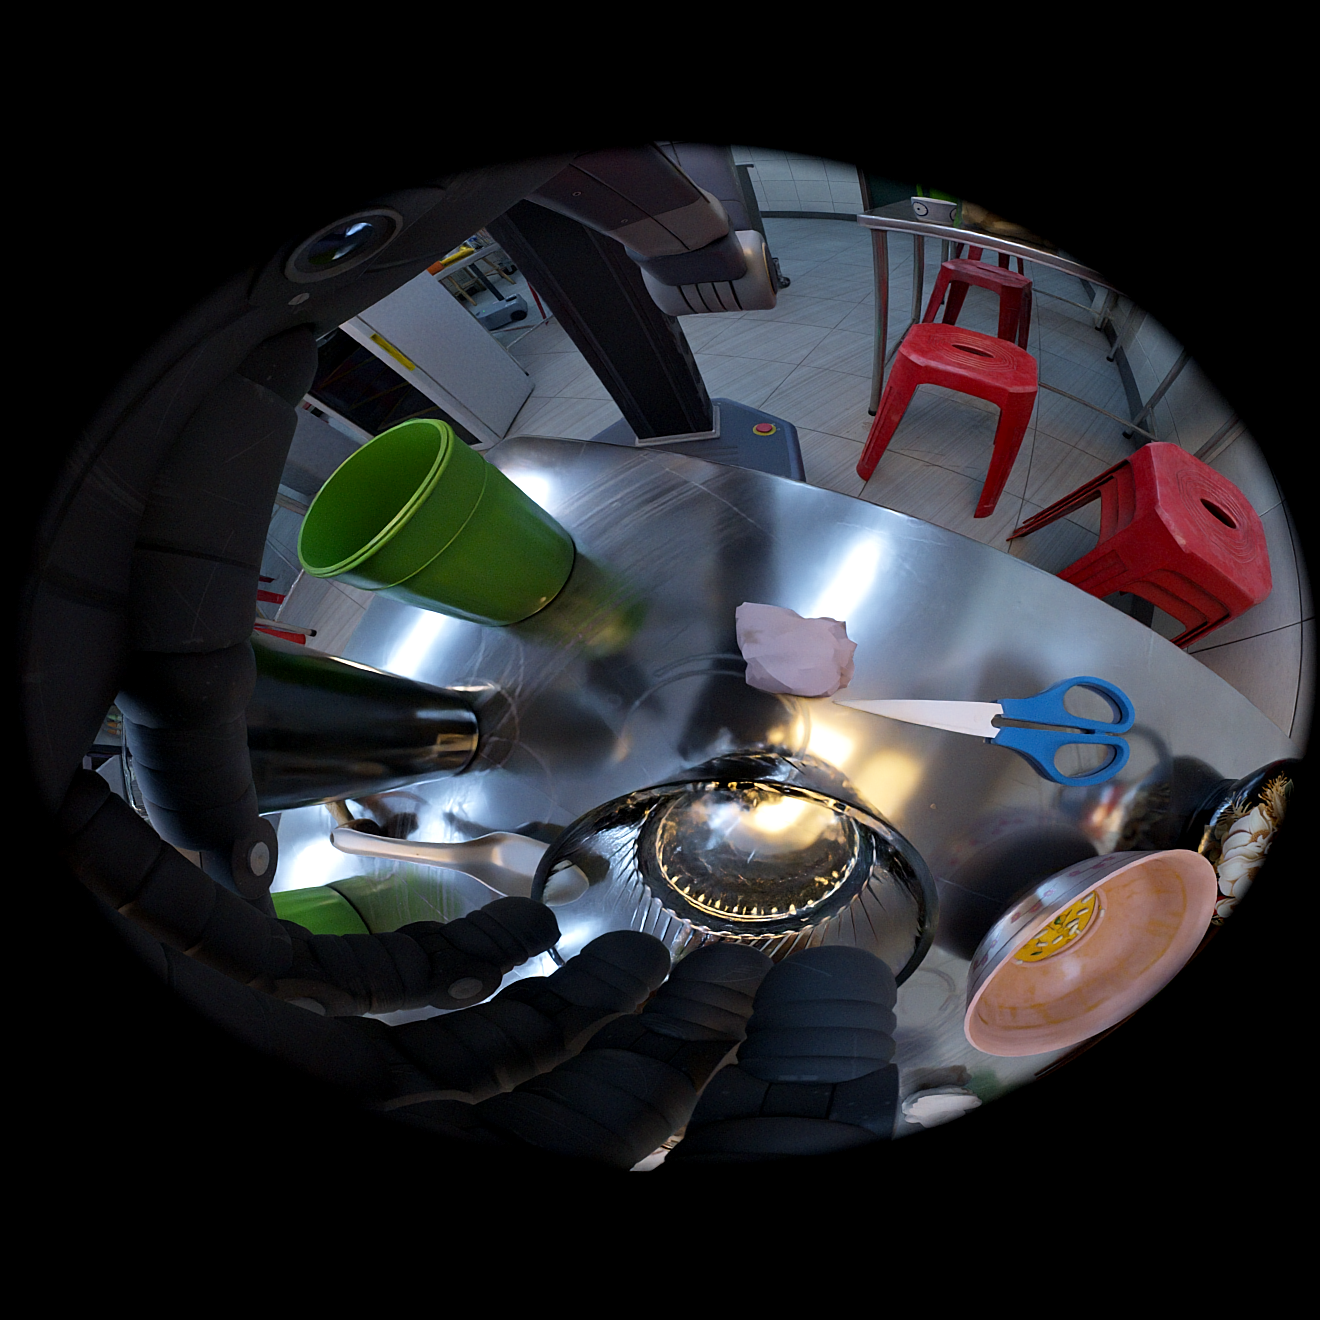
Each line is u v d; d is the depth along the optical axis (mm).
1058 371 799
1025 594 143
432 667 217
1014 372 438
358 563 113
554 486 223
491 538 145
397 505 172
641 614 189
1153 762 106
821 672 138
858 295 1115
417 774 158
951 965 112
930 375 515
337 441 1568
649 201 71
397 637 231
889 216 254
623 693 183
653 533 197
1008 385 440
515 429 1343
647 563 194
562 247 289
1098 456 734
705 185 103
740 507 188
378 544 111
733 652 174
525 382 1324
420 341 815
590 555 204
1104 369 726
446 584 147
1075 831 114
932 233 249
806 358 1081
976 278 520
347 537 155
